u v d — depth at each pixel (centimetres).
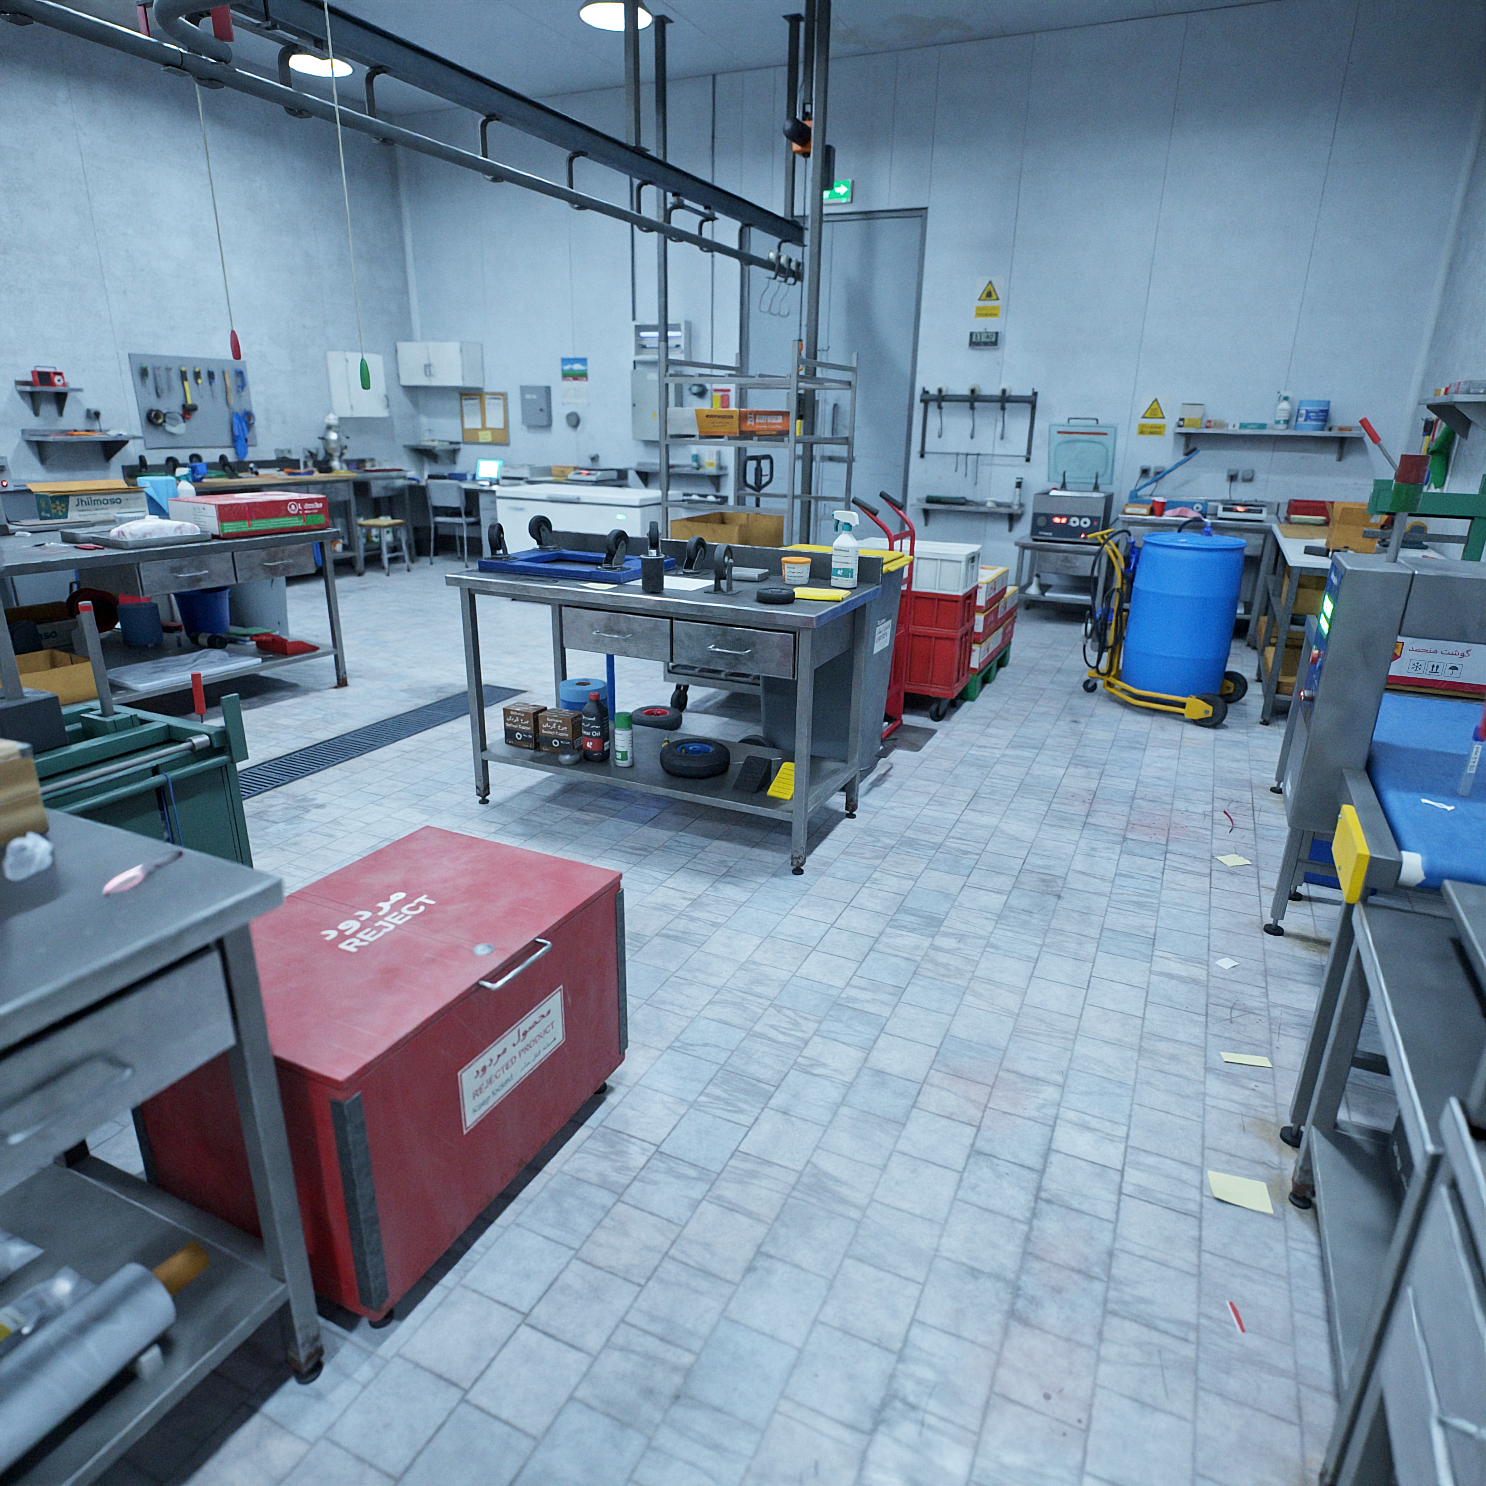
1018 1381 155.6
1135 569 522.6
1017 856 342.5
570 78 793.4
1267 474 696.2
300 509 487.0
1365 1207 165.7
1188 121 655.1
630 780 344.1
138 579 422.9
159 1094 163.3
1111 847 351.4
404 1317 164.1
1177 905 310.3
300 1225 145.0
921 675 487.9
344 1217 150.2
